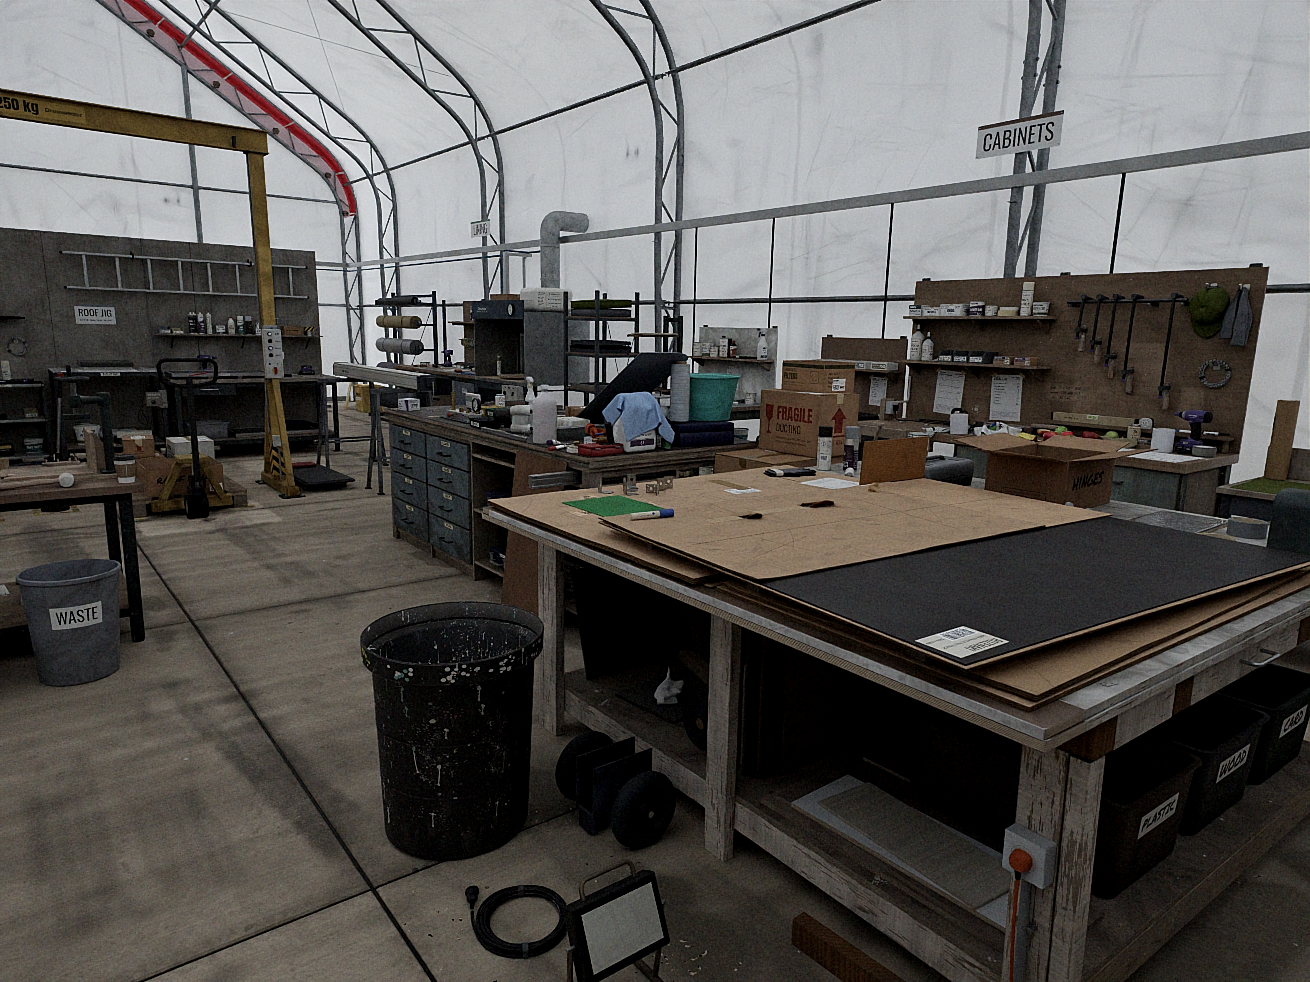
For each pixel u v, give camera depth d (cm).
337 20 1105.2
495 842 251.7
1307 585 225.8
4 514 661.6
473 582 509.7
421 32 1033.3
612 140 935.0
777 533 241.8
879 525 254.2
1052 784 165.8
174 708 341.4
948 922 197.2
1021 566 215.2
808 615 189.2
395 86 1191.1
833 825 226.6
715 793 248.6
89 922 222.8
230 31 1287.7
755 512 268.7
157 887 235.9
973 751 228.3
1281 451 438.1
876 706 282.7
